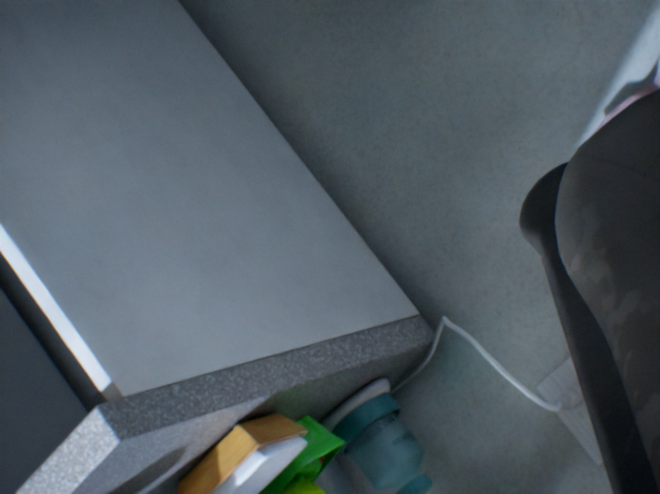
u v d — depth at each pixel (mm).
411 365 2141
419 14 2122
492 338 2116
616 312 66
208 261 1913
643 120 72
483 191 2103
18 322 2451
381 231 2178
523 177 2075
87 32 2071
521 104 2067
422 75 2128
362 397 2058
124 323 1739
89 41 2060
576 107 2032
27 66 1937
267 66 2237
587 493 2074
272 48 2231
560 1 2029
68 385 2431
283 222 2074
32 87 1915
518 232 2085
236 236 1985
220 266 1922
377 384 2068
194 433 1761
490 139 2091
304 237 2083
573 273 70
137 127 2002
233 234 1984
